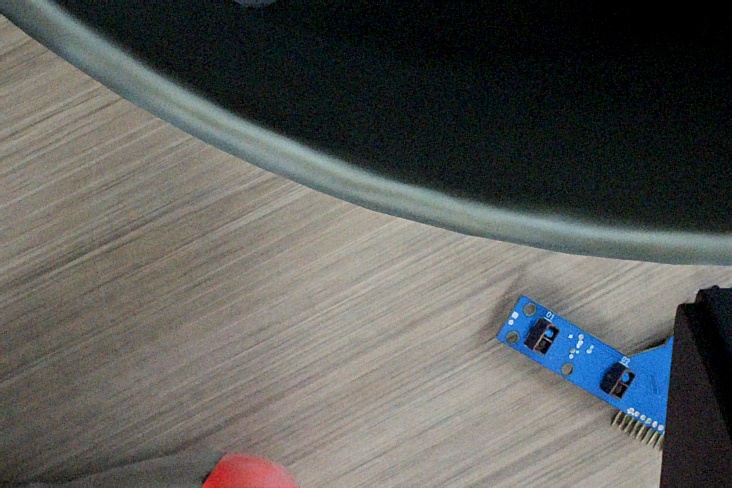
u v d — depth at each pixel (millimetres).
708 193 203
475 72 312
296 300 484
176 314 475
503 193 181
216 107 165
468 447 508
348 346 491
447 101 265
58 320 466
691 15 333
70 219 462
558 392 513
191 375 480
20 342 465
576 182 202
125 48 163
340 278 486
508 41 334
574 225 179
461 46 331
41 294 464
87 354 470
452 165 193
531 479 516
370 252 487
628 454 524
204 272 475
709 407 139
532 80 301
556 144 232
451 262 495
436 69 311
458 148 211
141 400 477
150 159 464
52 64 452
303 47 301
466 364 503
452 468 508
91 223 463
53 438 472
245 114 168
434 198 173
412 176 175
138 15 199
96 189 462
